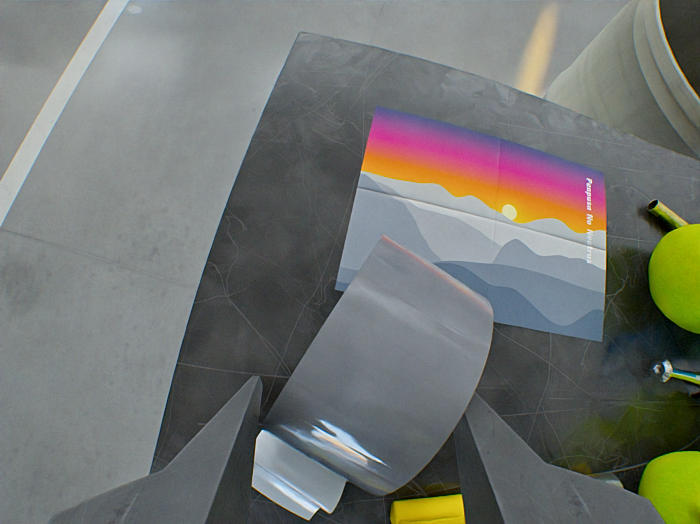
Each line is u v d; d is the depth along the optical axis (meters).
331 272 0.190
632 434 0.182
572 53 1.551
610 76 0.514
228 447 0.084
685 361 0.195
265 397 0.173
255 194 0.196
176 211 1.203
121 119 1.268
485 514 0.074
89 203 1.181
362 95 0.217
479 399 0.101
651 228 0.215
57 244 1.136
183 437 0.164
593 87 0.557
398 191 0.203
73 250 1.137
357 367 0.091
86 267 1.129
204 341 0.176
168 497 0.068
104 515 0.064
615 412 0.185
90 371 1.053
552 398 0.184
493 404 0.181
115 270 1.137
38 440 0.988
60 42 1.332
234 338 0.178
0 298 1.075
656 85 0.446
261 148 0.203
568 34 1.582
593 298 0.199
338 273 0.190
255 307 0.183
